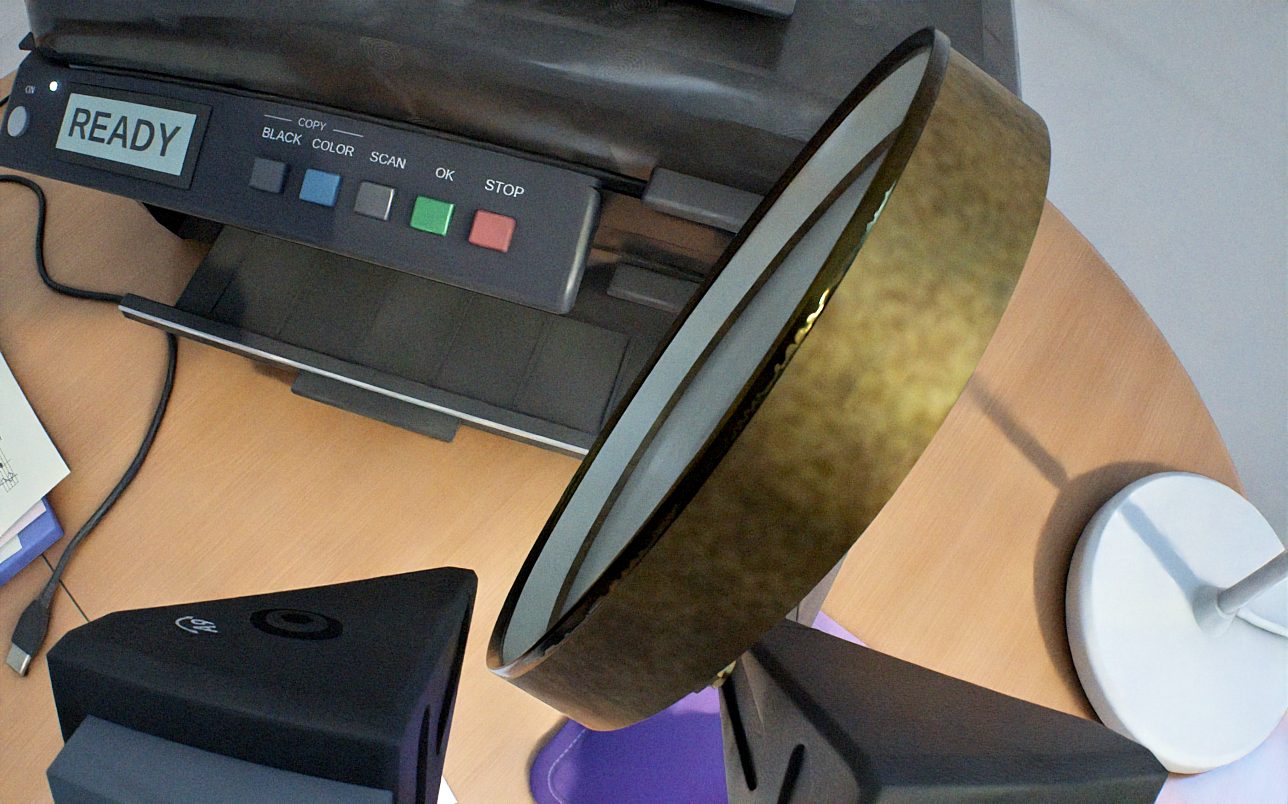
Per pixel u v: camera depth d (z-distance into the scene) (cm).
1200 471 46.4
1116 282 53.1
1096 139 73.5
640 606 7.9
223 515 39.0
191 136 31.2
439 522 40.3
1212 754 35.1
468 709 36.1
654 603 7.8
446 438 39.1
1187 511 42.2
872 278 6.8
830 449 6.9
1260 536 41.8
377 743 5.2
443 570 10.9
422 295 43.2
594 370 42.0
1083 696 38.8
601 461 18.5
